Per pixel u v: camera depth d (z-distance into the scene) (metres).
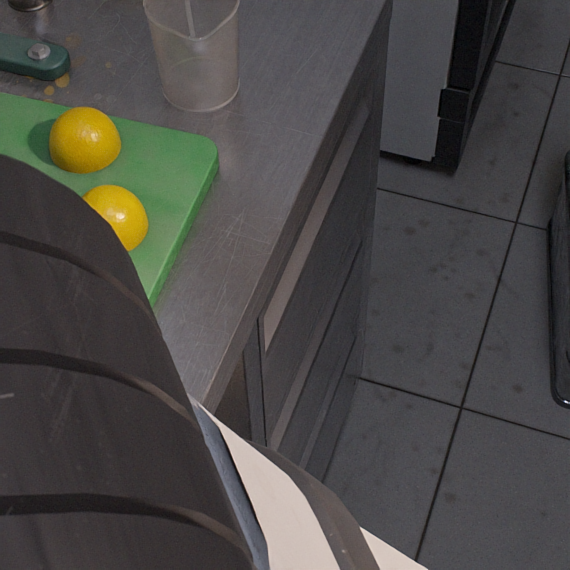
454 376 1.733
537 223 1.913
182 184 0.847
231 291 0.805
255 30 0.978
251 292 0.804
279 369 0.979
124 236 0.798
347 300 1.254
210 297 0.802
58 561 0.072
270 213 0.848
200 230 0.841
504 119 2.068
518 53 2.176
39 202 0.100
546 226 1.900
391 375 1.739
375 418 1.693
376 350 1.768
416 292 1.834
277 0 1.002
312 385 1.177
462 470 1.634
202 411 0.121
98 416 0.085
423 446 1.661
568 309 1.598
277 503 0.126
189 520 0.087
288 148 0.889
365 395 1.719
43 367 0.084
